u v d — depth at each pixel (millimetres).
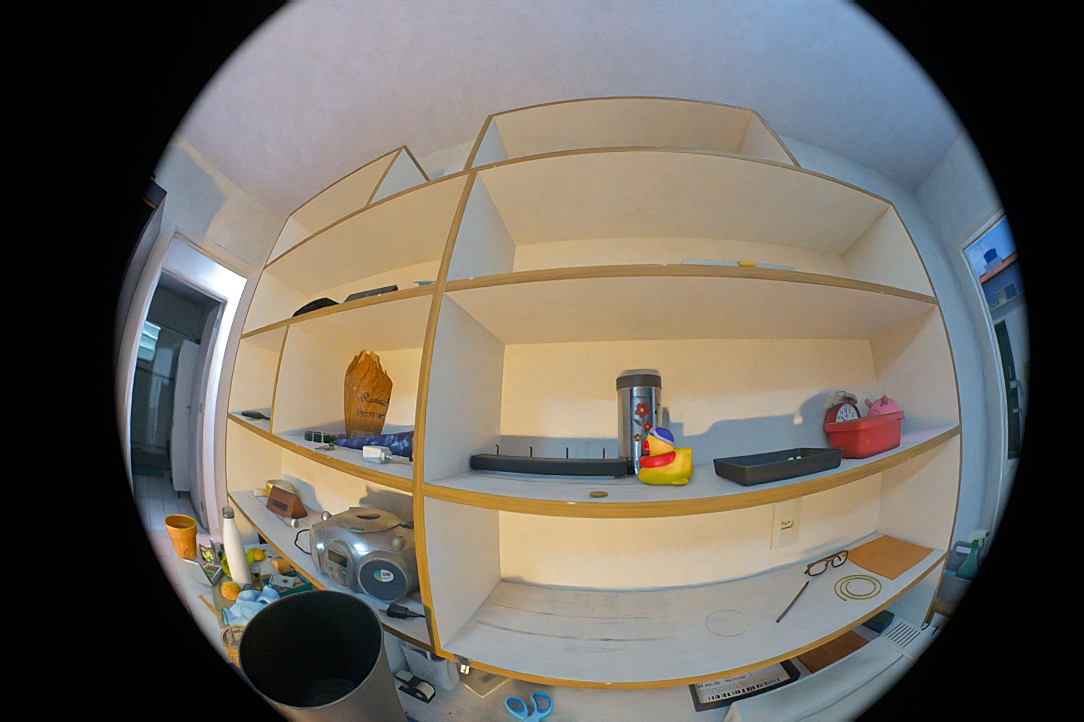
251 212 809
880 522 352
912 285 311
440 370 378
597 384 591
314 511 595
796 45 308
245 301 838
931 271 484
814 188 388
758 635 229
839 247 544
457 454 409
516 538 526
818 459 266
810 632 180
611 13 409
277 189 834
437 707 193
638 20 425
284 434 425
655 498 285
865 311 353
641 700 254
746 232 595
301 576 402
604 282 364
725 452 512
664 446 373
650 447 384
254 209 826
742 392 538
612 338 592
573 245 694
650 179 480
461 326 441
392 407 651
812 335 512
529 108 518
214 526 650
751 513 465
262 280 608
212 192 447
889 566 204
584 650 277
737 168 409
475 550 417
